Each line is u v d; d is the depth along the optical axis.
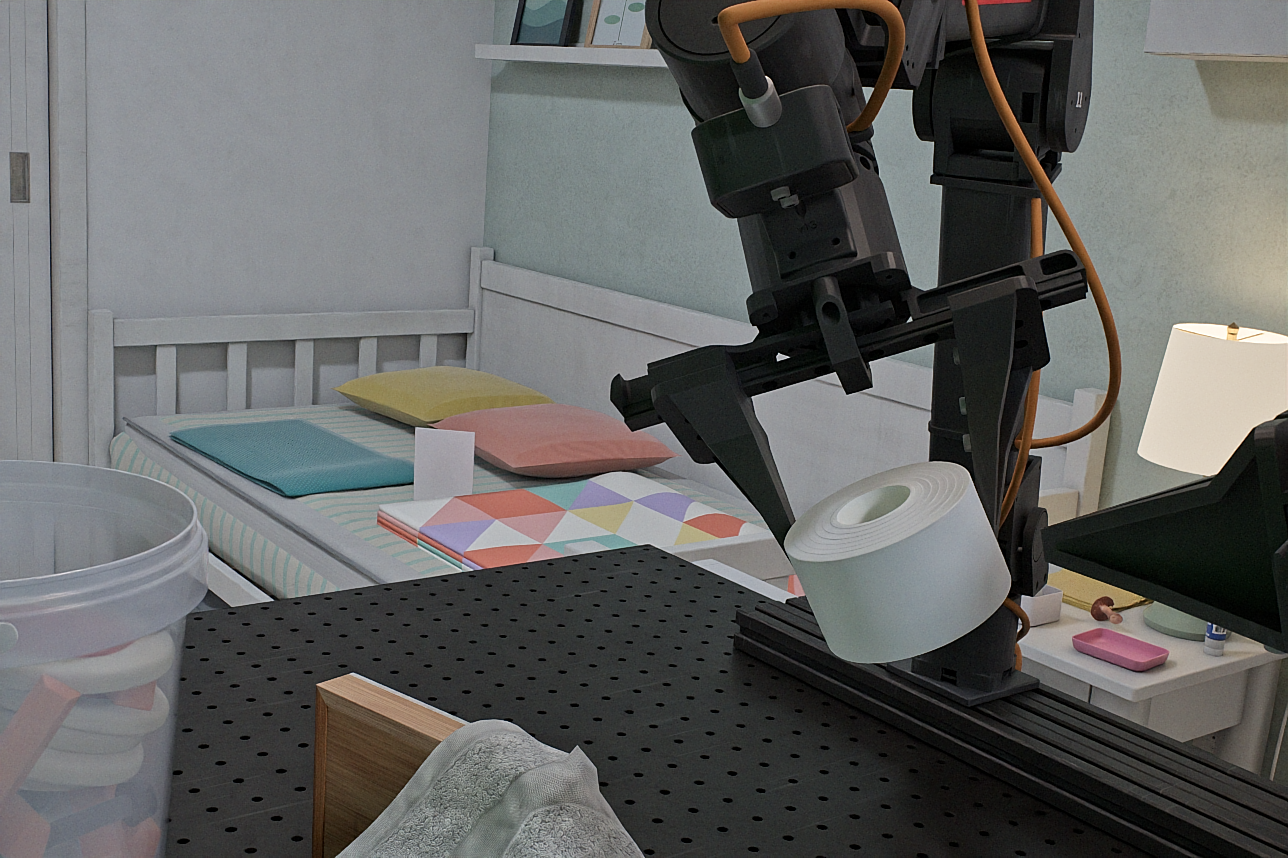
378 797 0.701
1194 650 2.074
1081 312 2.468
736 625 1.140
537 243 3.755
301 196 3.635
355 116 3.674
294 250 3.654
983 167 0.826
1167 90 2.312
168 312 3.501
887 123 2.782
